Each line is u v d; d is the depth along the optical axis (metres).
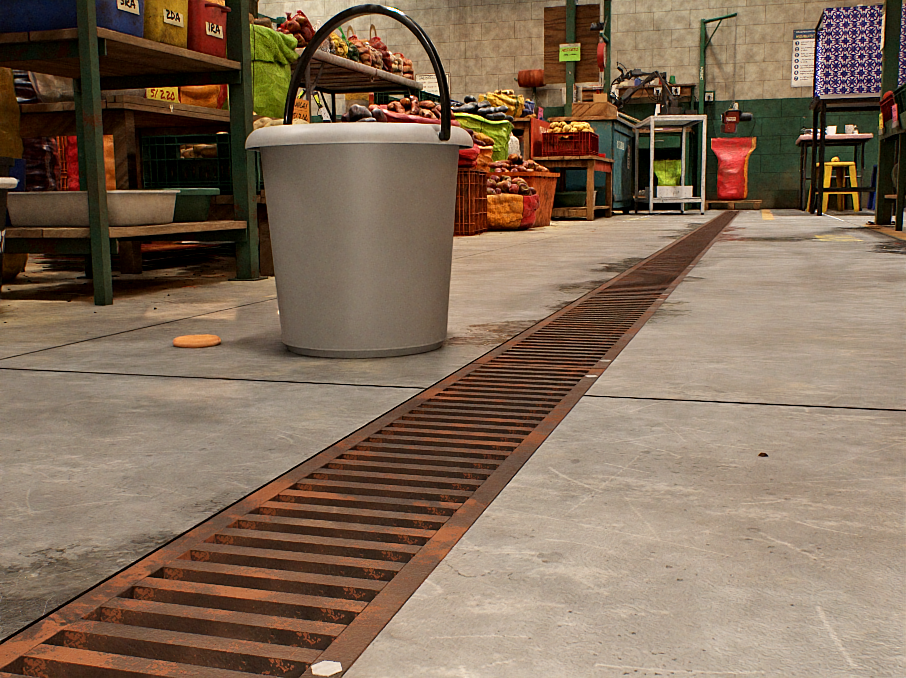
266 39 3.427
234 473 0.711
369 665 0.418
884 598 0.480
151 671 0.417
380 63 6.078
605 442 0.787
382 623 0.460
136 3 1.923
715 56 11.122
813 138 8.541
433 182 1.205
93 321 1.606
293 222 1.197
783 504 0.626
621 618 0.461
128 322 1.587
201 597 0.499
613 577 0.510
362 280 1.187
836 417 0.864
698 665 0.414
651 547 0.553
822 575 0.510
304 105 3.554
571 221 7.079
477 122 6.385
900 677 0.402
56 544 0.569
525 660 0.421
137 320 1.612
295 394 0.993
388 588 0.501
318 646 0.452
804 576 0.509
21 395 1.004
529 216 5.362
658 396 0.962
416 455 0.758
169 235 2.403
